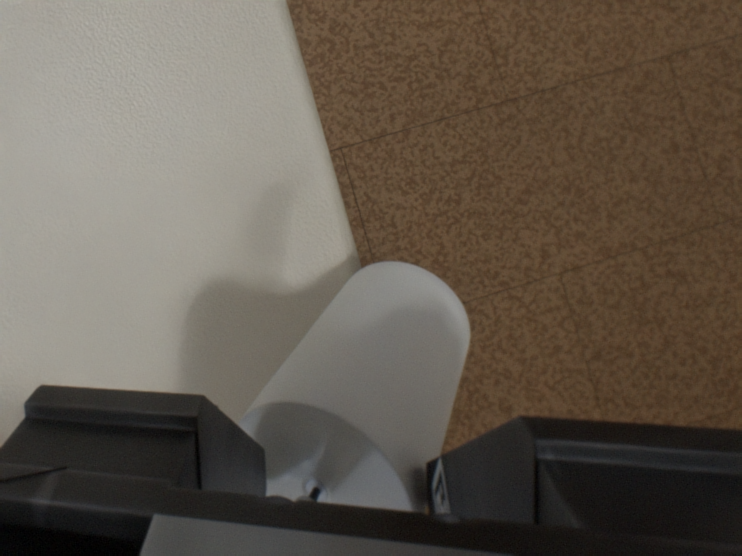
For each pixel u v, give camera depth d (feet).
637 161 3.256
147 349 1.048
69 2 1.075
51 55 1.068
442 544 0.171
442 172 3.187
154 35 1.081
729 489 0.199
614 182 3.241
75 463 0.236
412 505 0.446
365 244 3.139
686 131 3.283
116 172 1.063
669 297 3.222
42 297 1.042
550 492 0.210
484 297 3.161
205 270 1.062
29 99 1.061
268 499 0.193
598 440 0.218
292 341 1.064
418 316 0.635
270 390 0.526
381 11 3.218
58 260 1.048
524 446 0.232
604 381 3.173
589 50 3.277
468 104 3.217
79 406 0.265
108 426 0.259
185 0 1.088
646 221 3.239
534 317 3.171
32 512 0.202
